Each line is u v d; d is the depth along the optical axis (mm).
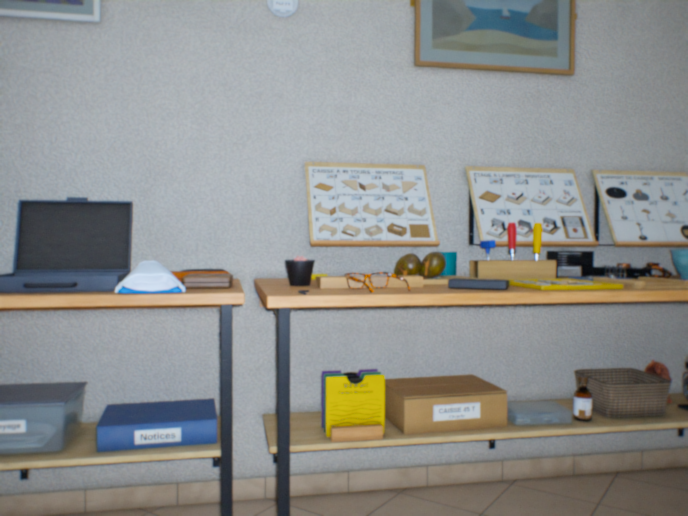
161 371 2110
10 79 1996
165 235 2101
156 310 2102
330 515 2048
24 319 2023
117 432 1791
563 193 2306
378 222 2109
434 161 2277
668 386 2148
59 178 2032
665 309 2479
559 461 2396
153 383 2106
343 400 1909
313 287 1756
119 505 2086
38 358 2034
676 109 2465
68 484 2062
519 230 2195
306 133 2184
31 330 2028
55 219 1812
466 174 2275
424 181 2220
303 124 2181
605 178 2375
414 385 2105
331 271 2214
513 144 2335
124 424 1798
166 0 2081
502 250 2338
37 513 2037
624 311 2444
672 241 2292
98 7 2024
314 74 2184
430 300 1554
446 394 1983
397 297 1537
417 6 2231
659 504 2142
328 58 2192
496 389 2052
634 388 2126
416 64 2236
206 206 2125
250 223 2155
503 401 2030
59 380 2049
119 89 2060
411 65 2251
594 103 2395
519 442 2372
